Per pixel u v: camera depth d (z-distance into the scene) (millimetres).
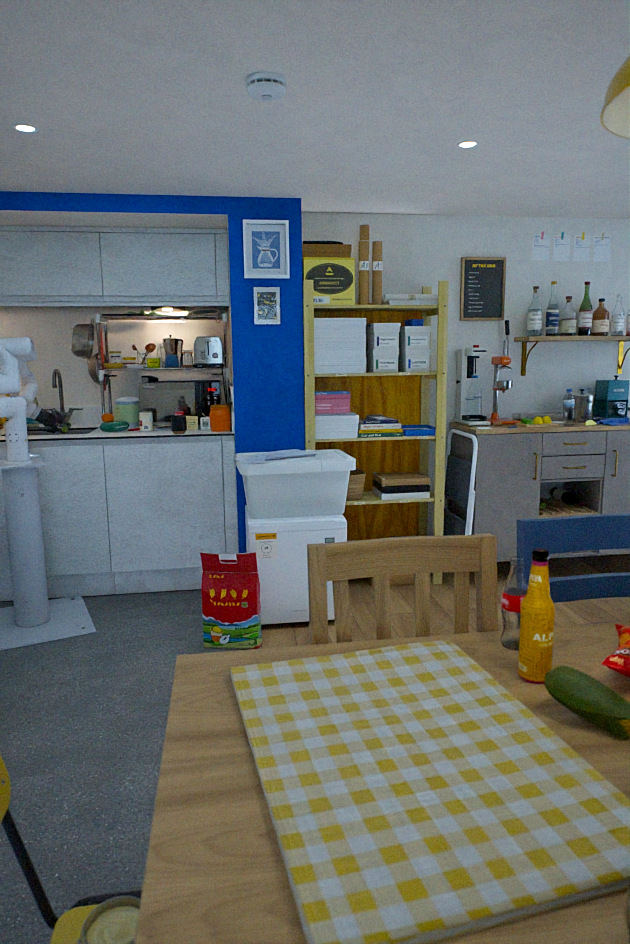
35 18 1501
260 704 1005
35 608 3112
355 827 740
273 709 991
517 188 3097
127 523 3436
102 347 3699
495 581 1367
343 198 3253
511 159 2633
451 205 3434
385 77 1842
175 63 1739
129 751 2144
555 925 625
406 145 2442
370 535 3893
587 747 906
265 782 820
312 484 3088
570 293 3854
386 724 950
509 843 711
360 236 3511
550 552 1389
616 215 3733
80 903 1033
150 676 2648
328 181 2933
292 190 3085
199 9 1471
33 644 2957
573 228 3792
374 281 3410
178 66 1757
